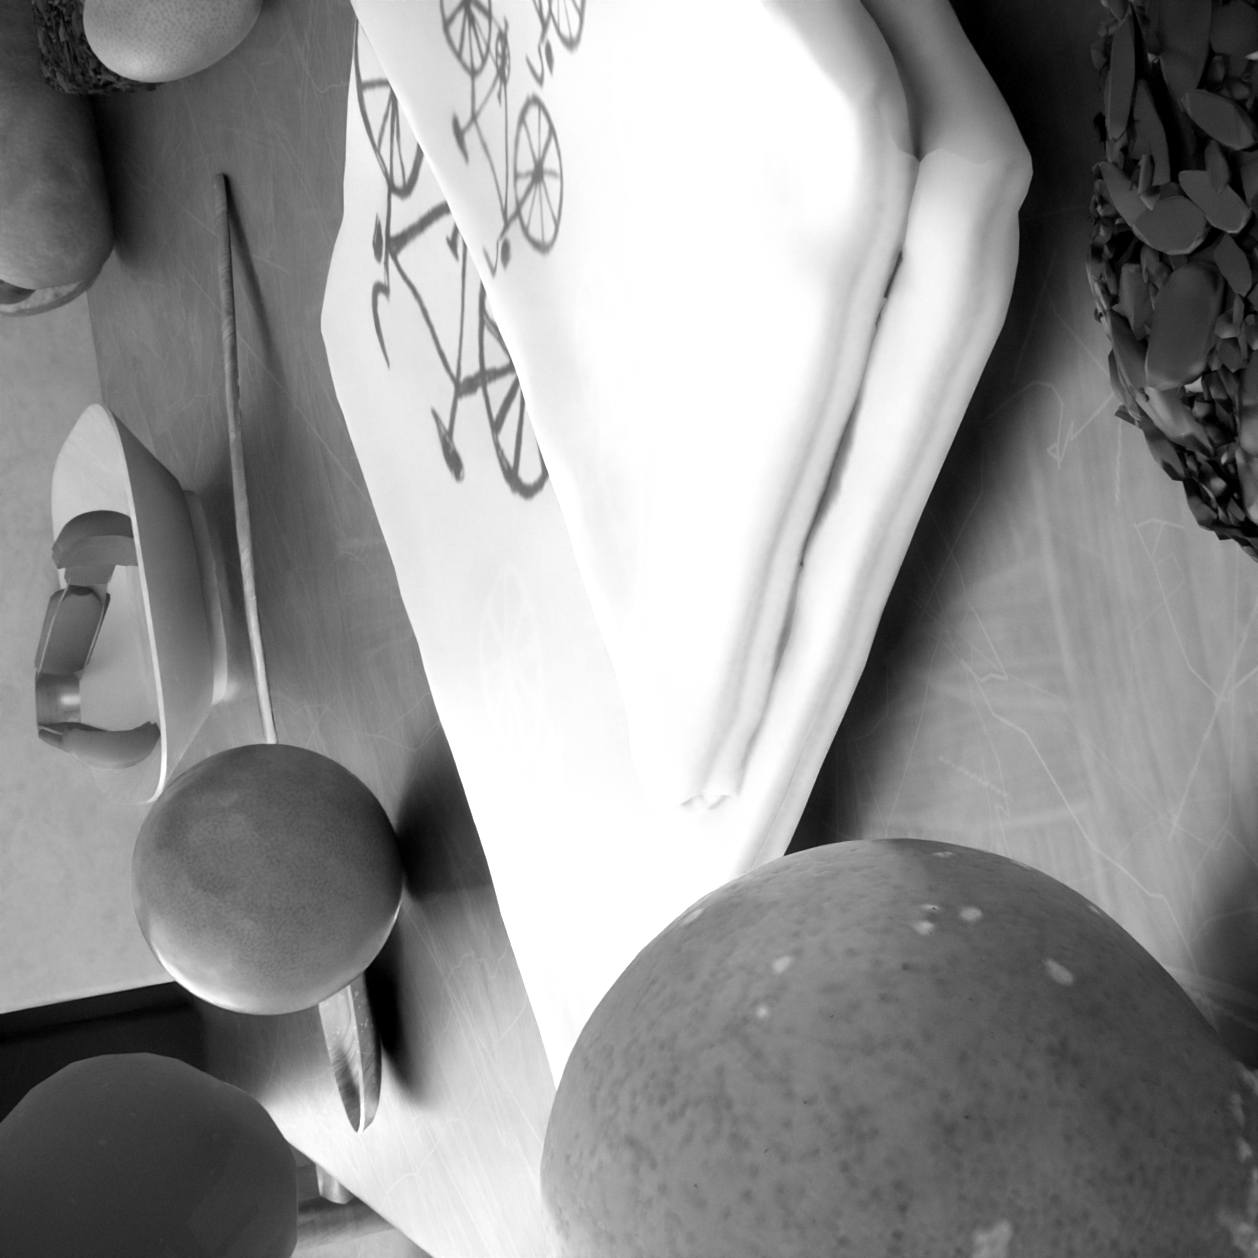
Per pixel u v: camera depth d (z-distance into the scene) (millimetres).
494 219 306
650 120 245
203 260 610
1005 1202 166
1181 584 193
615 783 300
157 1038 893
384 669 478
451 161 317
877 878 183
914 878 182
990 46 210
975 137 194
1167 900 202
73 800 889
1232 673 188
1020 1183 166
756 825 263
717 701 250
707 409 238
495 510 347
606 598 274
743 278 222
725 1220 169
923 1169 166
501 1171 444
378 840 472
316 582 531
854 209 200
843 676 244
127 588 787
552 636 323
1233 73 135
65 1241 144
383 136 378
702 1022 177
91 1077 154
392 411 390
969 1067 169
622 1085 179
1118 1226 168
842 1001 172
